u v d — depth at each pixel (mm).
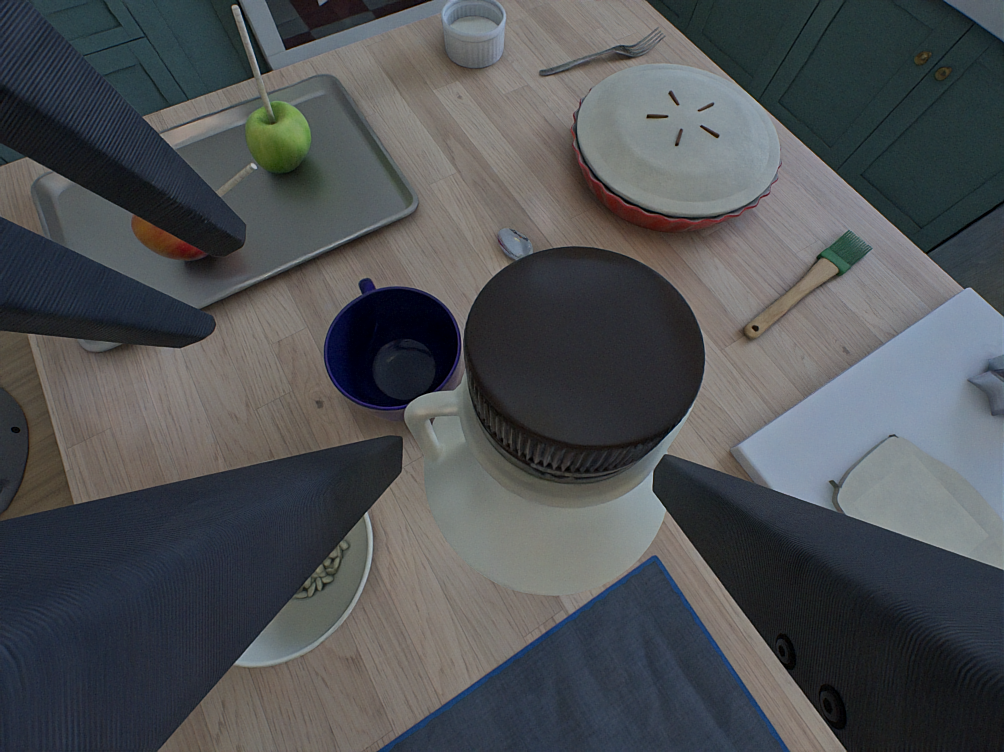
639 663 379
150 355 467
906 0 1261
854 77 1458
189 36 1441
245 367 465
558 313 77
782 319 504
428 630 384
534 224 542
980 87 1224
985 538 399
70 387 452
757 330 492
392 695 367
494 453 88
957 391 457
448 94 616
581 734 360
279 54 1551
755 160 507
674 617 392
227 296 494
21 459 502
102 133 61
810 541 51
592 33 671
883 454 424
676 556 411
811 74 1561
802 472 422
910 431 440
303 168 560
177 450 433
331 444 439
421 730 358
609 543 120
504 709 365
